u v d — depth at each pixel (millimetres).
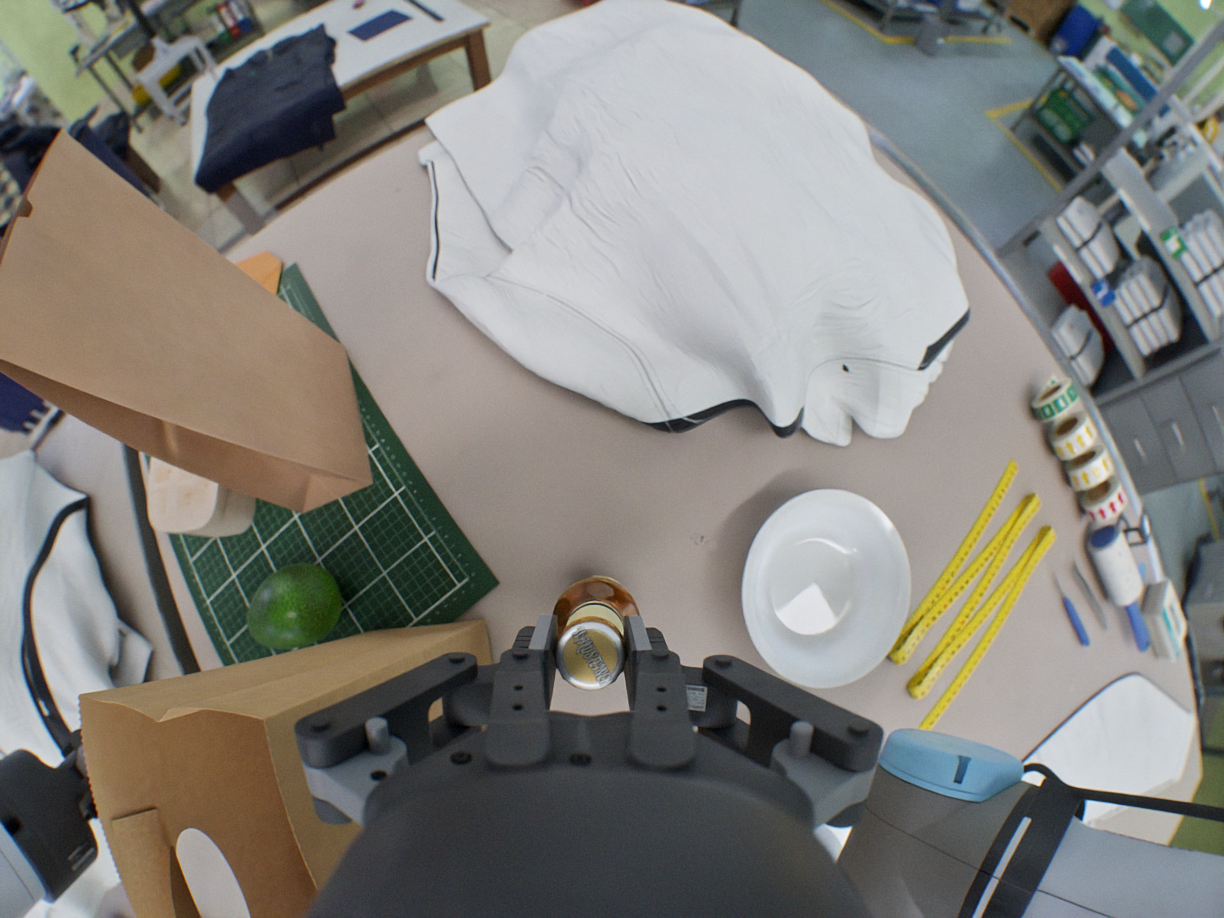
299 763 94
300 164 1635
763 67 346
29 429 1103
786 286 297
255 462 287
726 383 363
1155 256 908
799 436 405
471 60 1475
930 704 339
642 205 329
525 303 390
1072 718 320
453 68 1808
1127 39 1916
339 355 397
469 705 116
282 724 93
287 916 134
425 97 1738
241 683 137
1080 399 428
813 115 356
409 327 426
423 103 1724
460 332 425
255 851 140
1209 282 554
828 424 403
